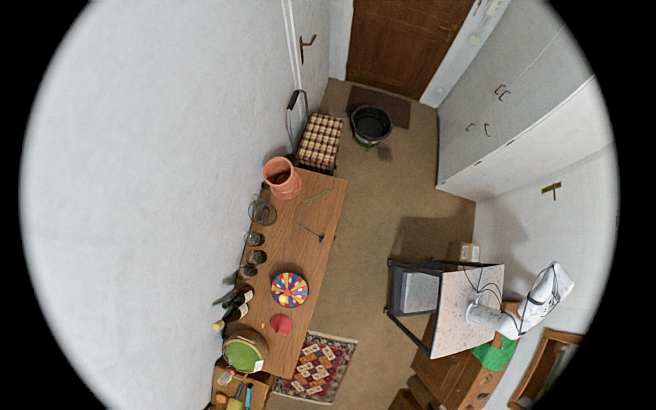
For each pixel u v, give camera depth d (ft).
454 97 5.187
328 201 3.560
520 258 3.204
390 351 4.866
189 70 1.215
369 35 4.720
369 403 4.349
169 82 1.074
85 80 0.422
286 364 2.884
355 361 4.830
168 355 1.437
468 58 4.074
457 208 5.834
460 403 1.956
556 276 1.218
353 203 5.942
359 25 4.464
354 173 6.147
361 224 5.800
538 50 1.423
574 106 1.062
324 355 4.896
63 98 0.321
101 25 0.326
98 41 0.374
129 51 0.624
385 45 4.900
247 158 2.826
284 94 3.466
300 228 3.463
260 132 3.003
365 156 6.268
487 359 2.165
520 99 2.262
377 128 5.944
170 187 1.442
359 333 5.062
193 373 1.941
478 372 2.146
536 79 1.714
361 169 6.172
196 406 1.840
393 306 4.584
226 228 2.686
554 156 2.182
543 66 1.439
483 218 5.222
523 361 1.698
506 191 4.361
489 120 3.358
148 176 1.164
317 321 5.182
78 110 0.452
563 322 1.218
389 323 5.102
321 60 4.958
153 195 1.256
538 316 1.252
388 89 6.725
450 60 4.441
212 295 2.540
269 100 2.939
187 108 1.375
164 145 1.255
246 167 2.875
